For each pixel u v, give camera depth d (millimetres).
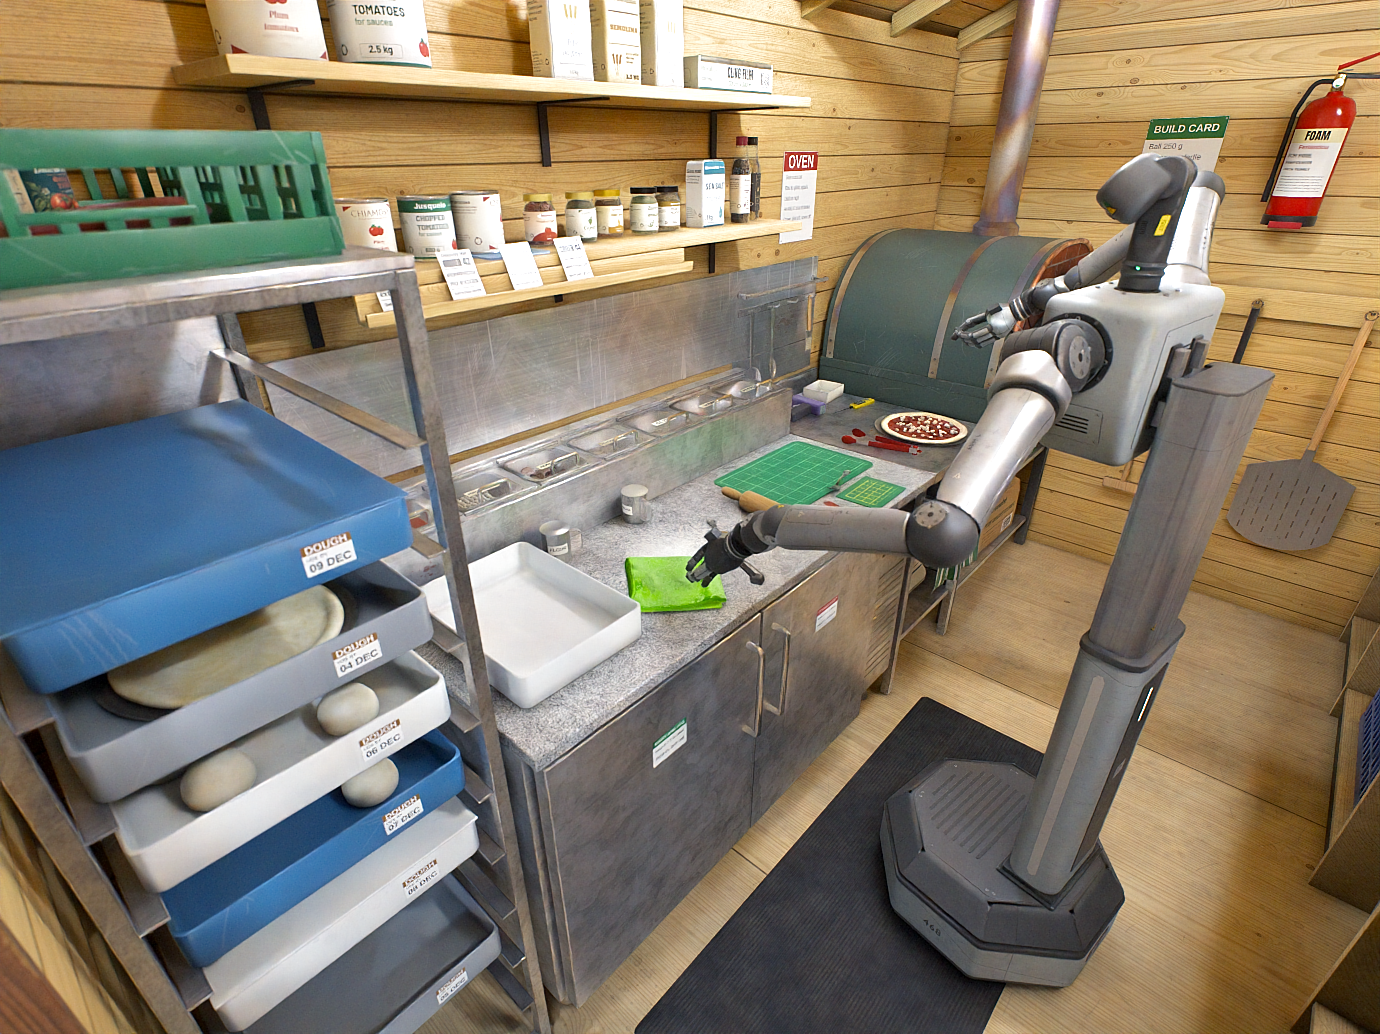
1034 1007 1628
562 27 1443
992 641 2832
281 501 888
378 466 1618
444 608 1505
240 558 778
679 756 1483
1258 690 2567
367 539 885
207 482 940
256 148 683
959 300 2478
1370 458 2582
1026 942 1562
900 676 2649
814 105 2388
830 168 2570
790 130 2336
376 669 1184
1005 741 2351
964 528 967
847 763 2277
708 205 1924
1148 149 2694
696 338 2304
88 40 1062
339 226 760
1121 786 2187
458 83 1232
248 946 1008
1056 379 1030
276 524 833
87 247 615
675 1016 1614
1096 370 1118
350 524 861
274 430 1114
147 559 763
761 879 1918
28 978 571
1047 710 2484
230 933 916
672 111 1940
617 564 1668
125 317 610
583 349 1963
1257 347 2687
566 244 1512
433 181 1513
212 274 658
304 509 867
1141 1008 1624
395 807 1057
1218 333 2752
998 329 1828
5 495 909
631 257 1636
